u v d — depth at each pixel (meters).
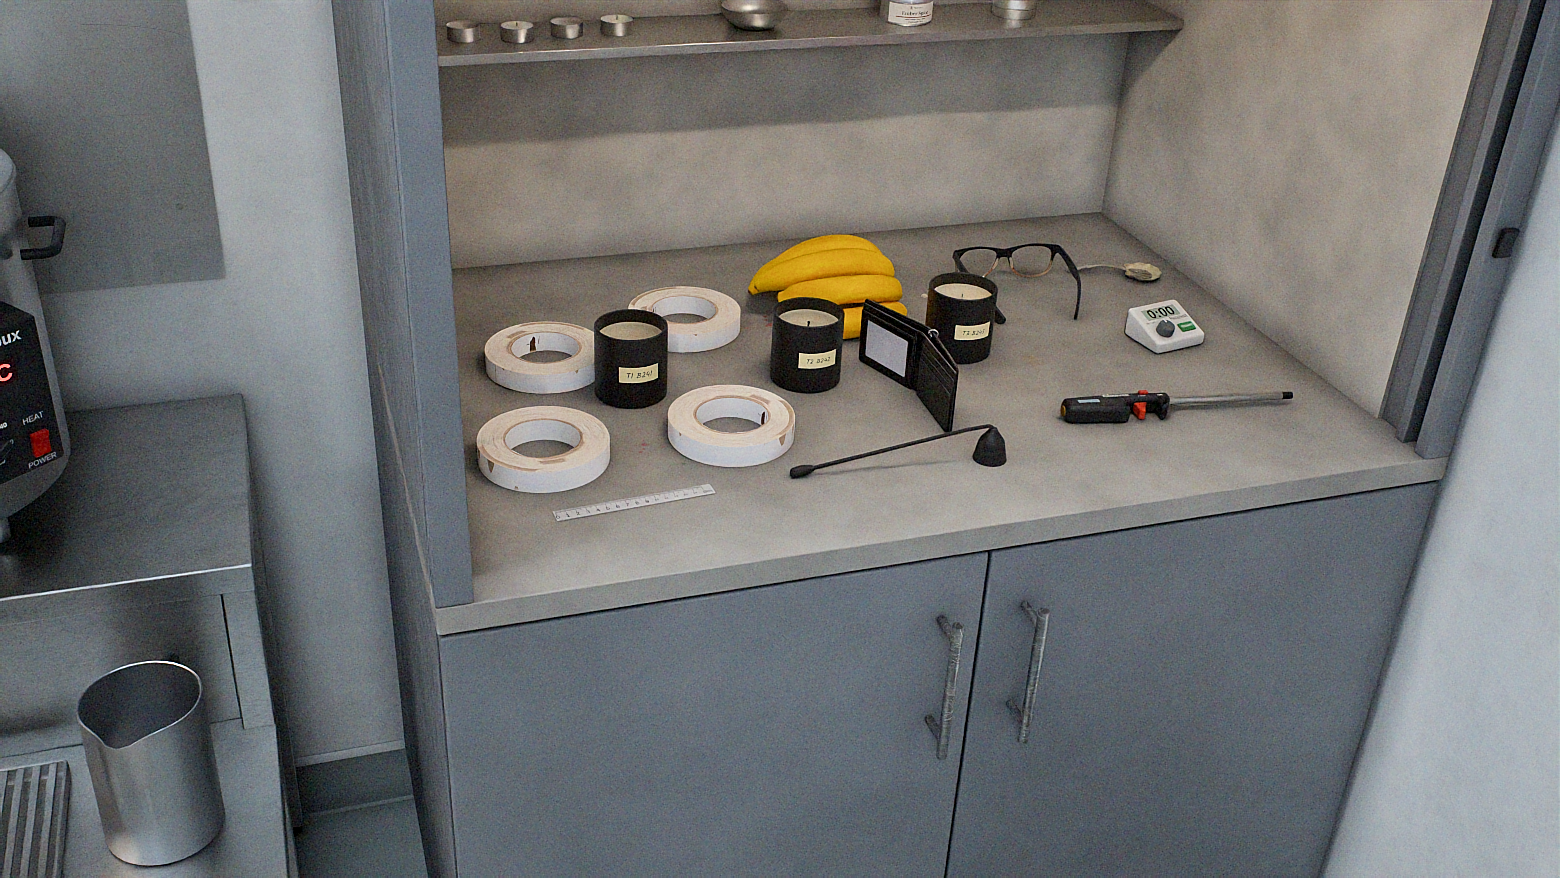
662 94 1.938
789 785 1.583
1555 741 1.568
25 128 1.750
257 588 2.086
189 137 1.811
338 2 1.641
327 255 1.936
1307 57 1.754
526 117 1.898
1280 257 1.846
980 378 1.761
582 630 1.402
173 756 1.528
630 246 2.027
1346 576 1.694
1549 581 1.550
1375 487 1.636
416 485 1.379
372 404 2.014
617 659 1.431
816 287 1.812
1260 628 1.692
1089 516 1.528
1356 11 1.667
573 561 1.411
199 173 1.835
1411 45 1.594
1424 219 1.607
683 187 2.010
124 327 1.901
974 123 2.098
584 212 1.984
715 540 1.450
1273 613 1.686
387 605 2.220
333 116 1.854
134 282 1.874
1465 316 1.557
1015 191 2.172
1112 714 1.685
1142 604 1.615
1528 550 1.572
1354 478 1.620
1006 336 1.860
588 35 1.801
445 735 1.436
